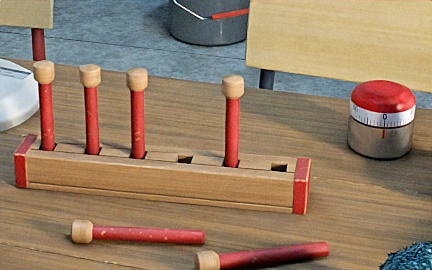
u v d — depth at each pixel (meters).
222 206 0.866
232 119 0.851
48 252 0.804
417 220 0.847
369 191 0.892
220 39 3.151
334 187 0.899
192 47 3.157
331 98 1.074
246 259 0.776
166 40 3.212
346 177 0.916
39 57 1.522
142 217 0.852
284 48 1.343
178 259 0.794
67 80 1.118
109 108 1.051
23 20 1.501
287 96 1.079
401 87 0.952
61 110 1.046
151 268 0.782
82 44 3.179
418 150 0.964
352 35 1.309
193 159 0.877
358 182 0.907
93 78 0.858
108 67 3.008
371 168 0.931
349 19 1.307
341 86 2.882
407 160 0.946
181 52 3.119
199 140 0.984
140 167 0.867
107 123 1.018
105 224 0.841
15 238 0.821
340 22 1.312
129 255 0.799
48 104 0.880
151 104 1.060
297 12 1.330
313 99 1.072
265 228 0.836
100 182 0.880
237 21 3.154
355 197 0.883
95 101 0.872
